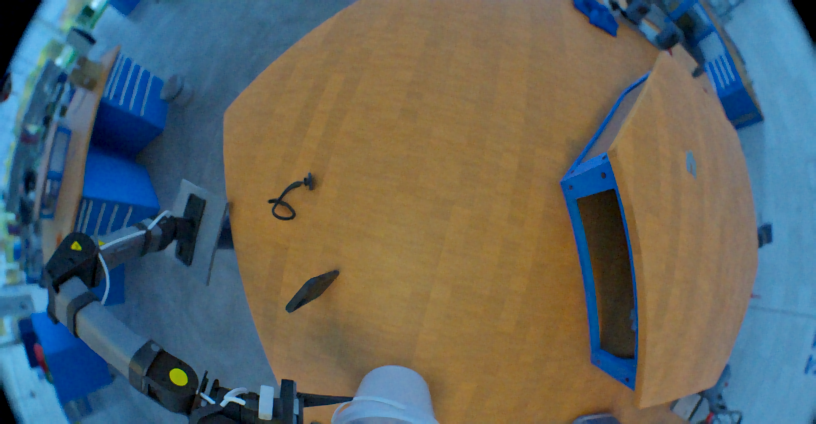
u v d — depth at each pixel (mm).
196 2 1496
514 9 544
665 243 294
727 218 298
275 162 521
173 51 1458
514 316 512
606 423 436
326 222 517
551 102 531
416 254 515
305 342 507
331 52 533
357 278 513
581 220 498
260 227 515
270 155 521
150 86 1131
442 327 510
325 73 530
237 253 513
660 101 305
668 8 1409
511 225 519
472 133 526
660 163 299
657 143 301
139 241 271
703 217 297
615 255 518
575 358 508
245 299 1375
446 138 525
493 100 529
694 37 1365
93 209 702
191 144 1412
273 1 1471
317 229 516
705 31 1070
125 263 1368
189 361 1347
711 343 286
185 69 1443
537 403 503
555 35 542
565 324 511
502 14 543
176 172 1403
